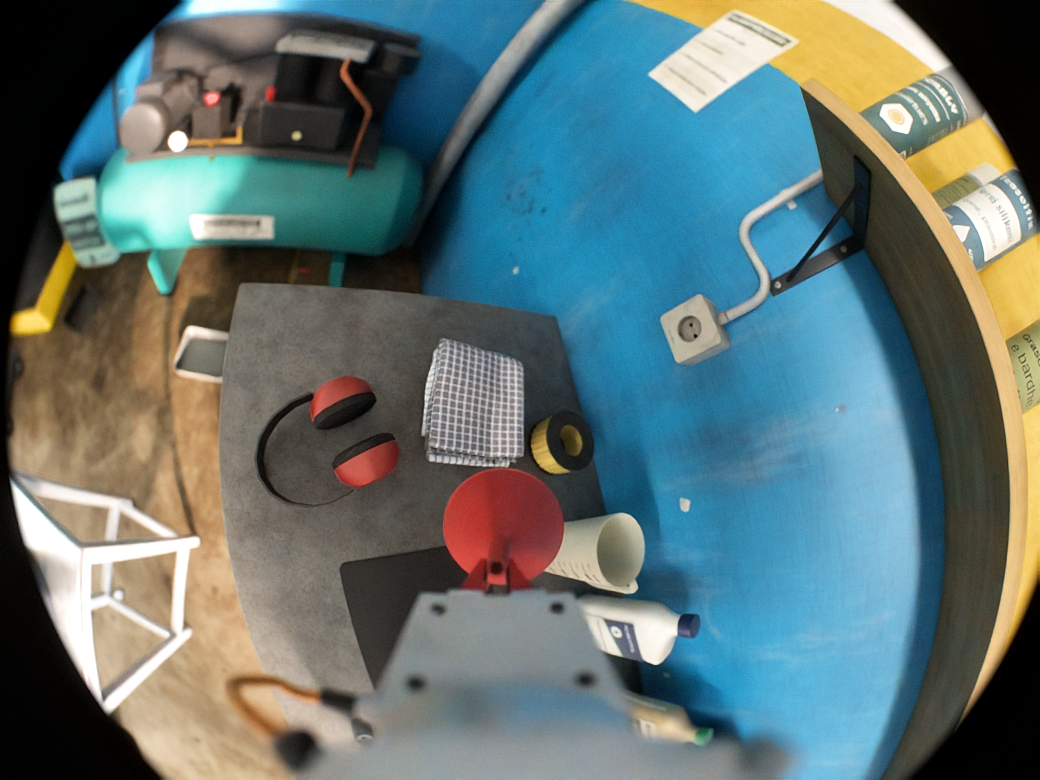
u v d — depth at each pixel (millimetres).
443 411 413
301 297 385
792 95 234
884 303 222
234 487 260
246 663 526
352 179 787
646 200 509
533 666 76
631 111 496
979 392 69
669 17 337
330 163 718
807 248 301
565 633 95
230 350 297
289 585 262
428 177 1195
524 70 809
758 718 281
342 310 424
